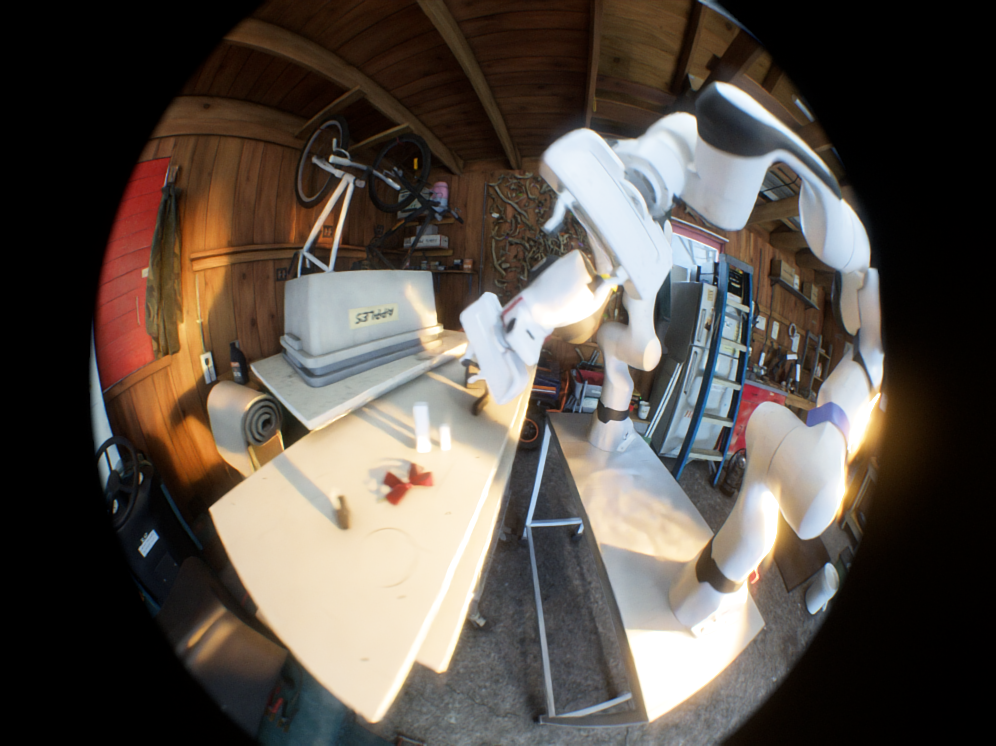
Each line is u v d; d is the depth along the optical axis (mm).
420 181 1423
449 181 2410
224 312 893
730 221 153
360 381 531
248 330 1121
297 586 153
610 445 733
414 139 1327
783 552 530
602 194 199
